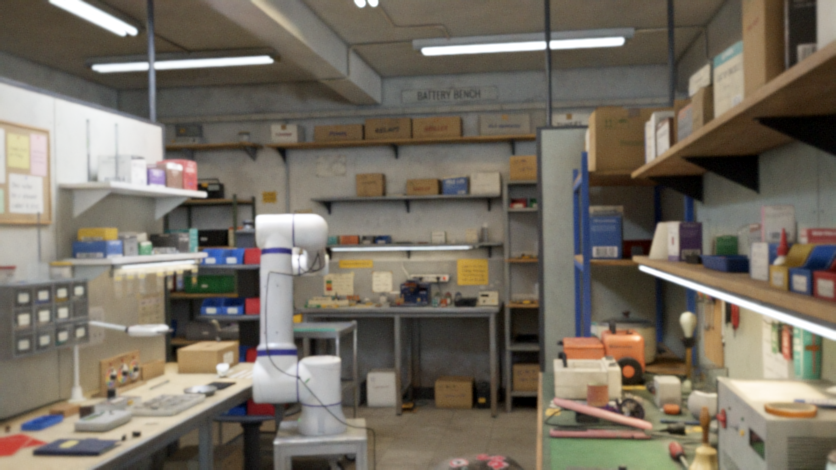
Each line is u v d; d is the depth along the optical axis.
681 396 2.764
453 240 6.585
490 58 6.189
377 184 6.627
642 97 6.516
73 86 6.531
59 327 2.892
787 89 1.231
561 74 6.614
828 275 1.105
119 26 4.756
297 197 6.967
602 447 2.116
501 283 6.700
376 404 6.541
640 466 1.939
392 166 6.836
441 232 6.602
